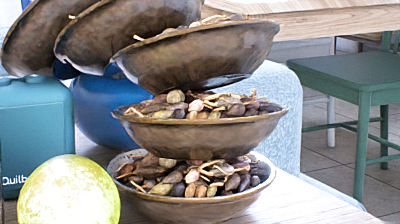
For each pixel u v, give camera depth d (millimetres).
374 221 521
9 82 538
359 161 2473
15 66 581
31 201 435
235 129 473
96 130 624
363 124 2442
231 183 492
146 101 536
